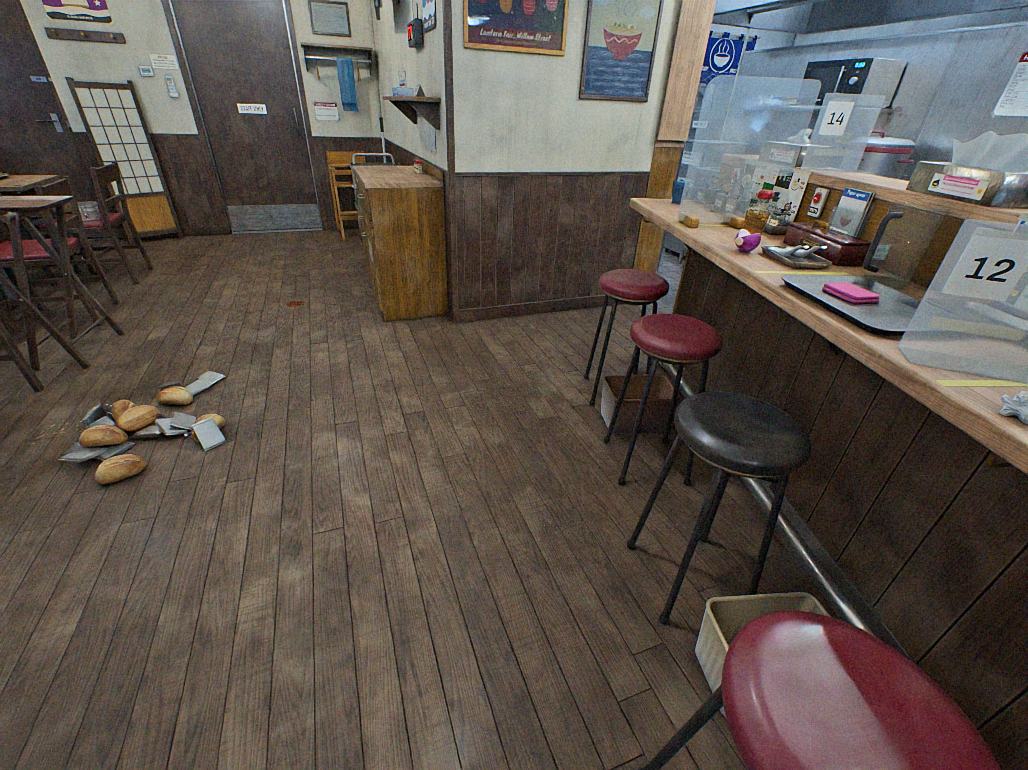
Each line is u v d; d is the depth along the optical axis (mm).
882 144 2810
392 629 1271
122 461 1704
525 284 3109
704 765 1032
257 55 4216
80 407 2101
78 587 1344
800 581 1452
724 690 623
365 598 1348
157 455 1843
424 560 1467
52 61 3752
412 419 2117
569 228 3016
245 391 2267
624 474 1770
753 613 1214
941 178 1115
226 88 4255
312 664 1185
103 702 1094
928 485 1082
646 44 2605
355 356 2616
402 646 1233
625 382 1827
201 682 1139
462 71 2364
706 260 2143
